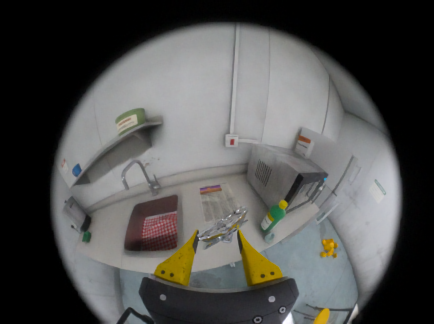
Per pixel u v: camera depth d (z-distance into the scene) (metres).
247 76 0.206
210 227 0.092
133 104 0.135
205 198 0.547
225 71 0.171
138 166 0.423
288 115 0.445
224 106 0.364
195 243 0.112
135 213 0.462
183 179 0.629
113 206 0.417
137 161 0.327
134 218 0.438
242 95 0.320
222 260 0.317
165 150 0.448
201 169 0.632
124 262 0.194
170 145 0.440
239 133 0.523
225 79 0.219
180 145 0.467
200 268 0.285
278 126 0.523
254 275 0.063
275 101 0.355
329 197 0.445
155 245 0.456
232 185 0.643
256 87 0.273
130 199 0.498
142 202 0.492
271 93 0.304
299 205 0.473
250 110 0.408
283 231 0.406
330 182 0.415
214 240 0.096
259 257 0.084
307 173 0.278
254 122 0.479
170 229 0.559
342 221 0.957
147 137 0.316
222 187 0.622
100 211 0.332
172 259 0.074
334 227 1.191
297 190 0.298
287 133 0.581
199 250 0.339
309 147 0.396
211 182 0.658
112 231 0.277
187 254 0.086
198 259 0.311
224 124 0.455
